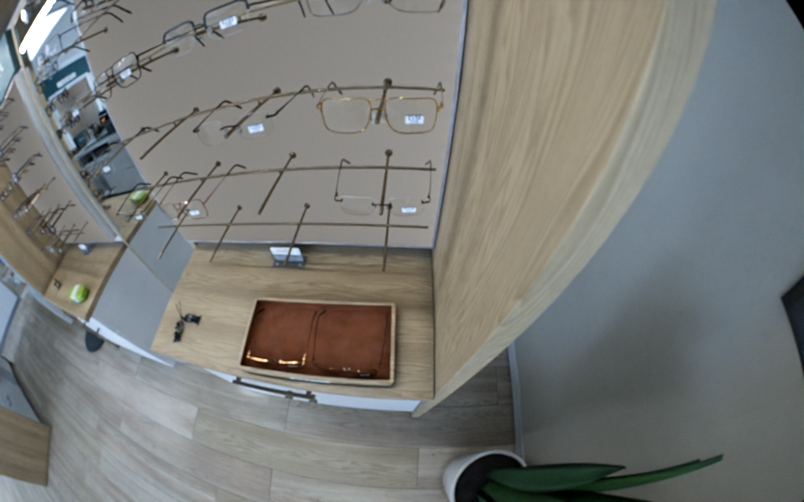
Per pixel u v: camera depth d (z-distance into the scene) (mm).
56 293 611
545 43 104
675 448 239
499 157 209
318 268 704
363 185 529
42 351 977
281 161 482
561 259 130
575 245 120
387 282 677
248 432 1029
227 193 549
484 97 237
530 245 156
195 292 653
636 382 428
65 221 611
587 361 653
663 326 376
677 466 162
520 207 171
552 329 899
